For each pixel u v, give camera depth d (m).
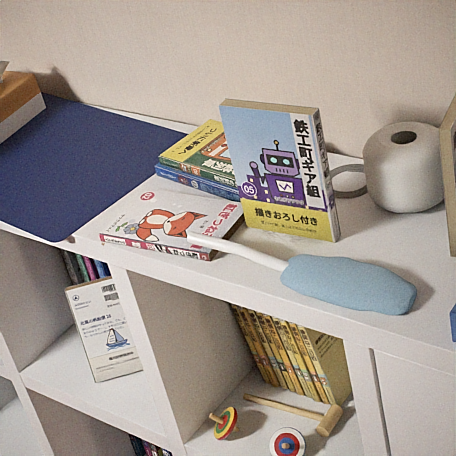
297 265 1.197
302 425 1.537
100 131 1.618
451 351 1.064
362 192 1.332
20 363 1.768
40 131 1.659
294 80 1.413
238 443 1.533
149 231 1.334
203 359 1.546
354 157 1.429
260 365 1.605
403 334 1.098
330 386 1.530
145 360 1.472
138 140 1.569
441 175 1.238
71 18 1.629
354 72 1.340
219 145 1.444
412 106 1.315
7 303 1.713
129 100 1.660
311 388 1.556
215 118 1.558
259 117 1.196
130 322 1.434
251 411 1.582
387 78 1.313
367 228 1.267
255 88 1.468
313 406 1.564
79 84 1.717
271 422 1.554
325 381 1.527
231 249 1.233
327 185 1.212
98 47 1.630
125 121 1.629
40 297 1.771
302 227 1.268
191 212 1.351
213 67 1.496
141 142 1.562
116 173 1.499
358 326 1.132
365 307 1.134
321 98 1.402
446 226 1.239
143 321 1.413
